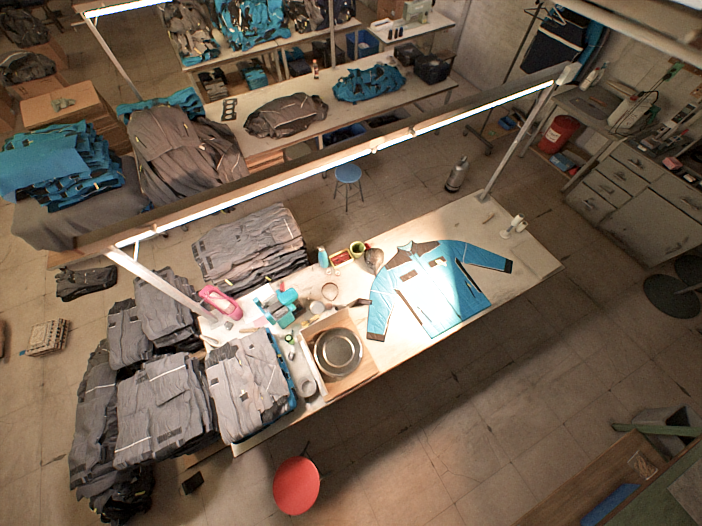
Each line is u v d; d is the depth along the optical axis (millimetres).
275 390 1543
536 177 3518
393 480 2061
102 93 4647
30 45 4618
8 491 2076
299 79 3458
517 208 3282
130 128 2337
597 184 2903
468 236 2267
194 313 2206
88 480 1788
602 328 2576
